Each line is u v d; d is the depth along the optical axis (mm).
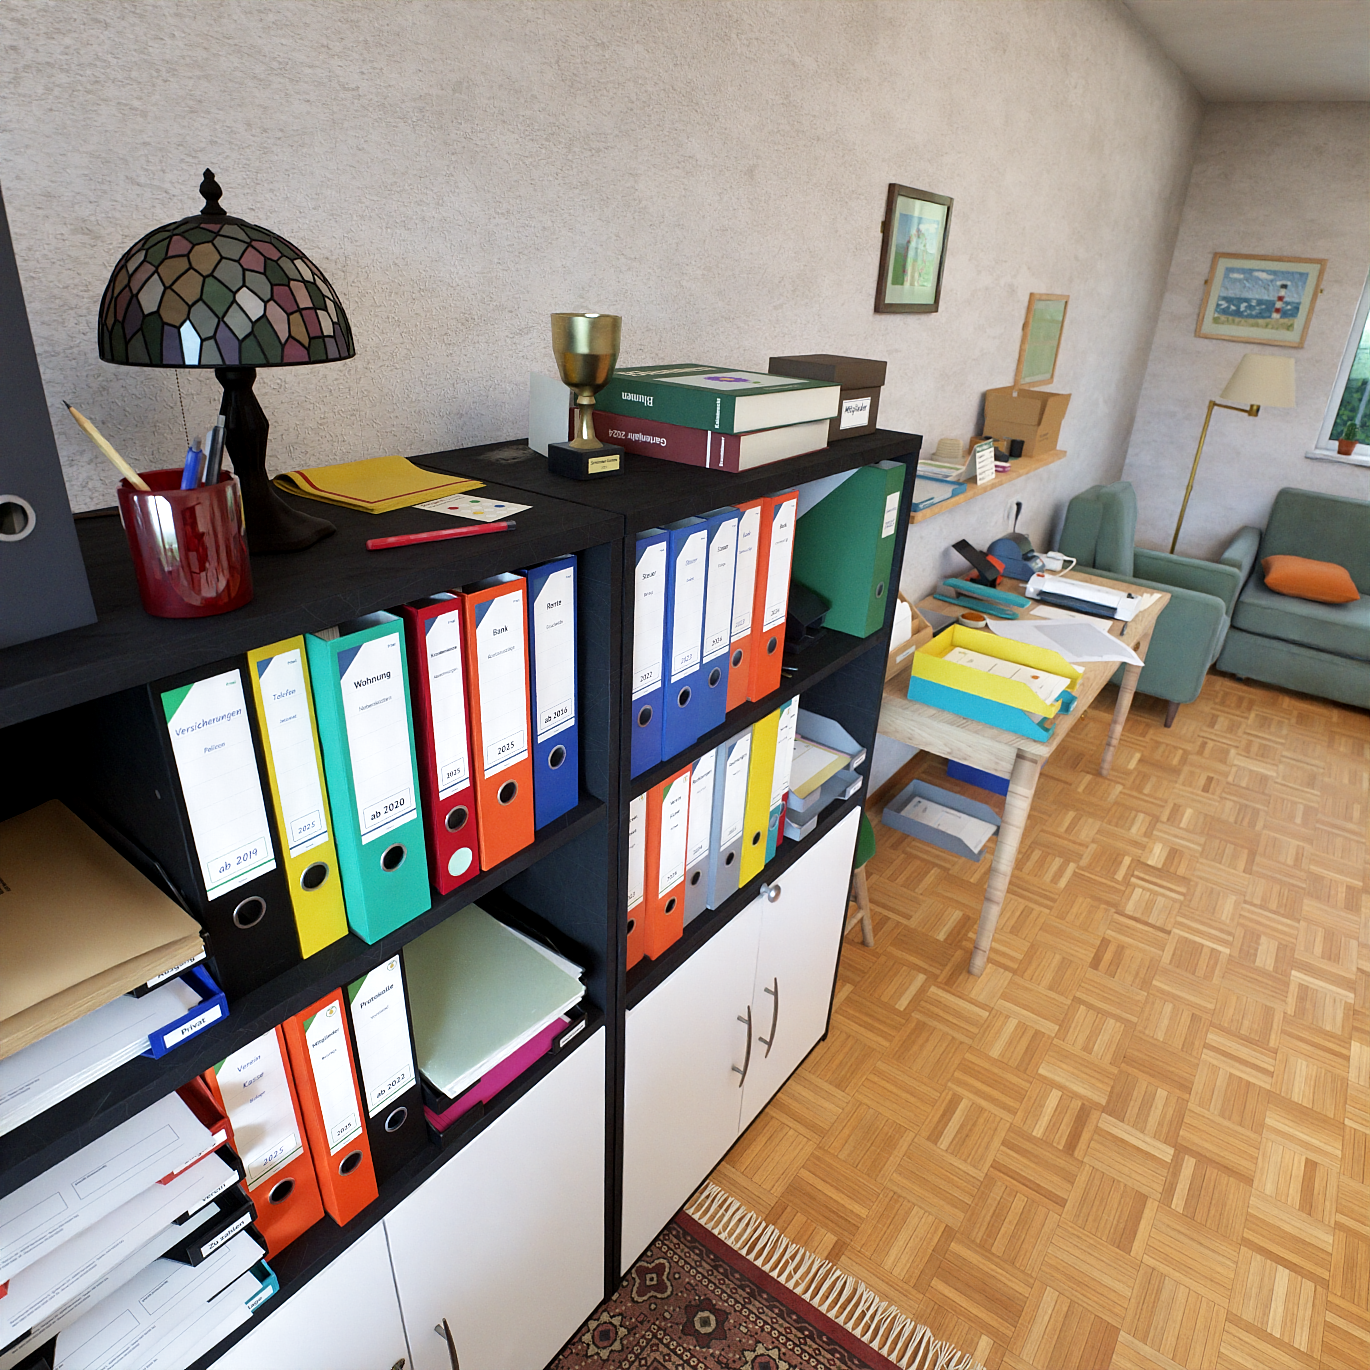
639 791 1157
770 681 1400
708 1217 1738
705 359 1651
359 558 788
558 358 1063
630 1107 1407
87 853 783
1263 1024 2260
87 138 797
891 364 2277
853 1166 1855
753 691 1370
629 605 1020
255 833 747
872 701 1769
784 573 1332
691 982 1451
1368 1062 2150
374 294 1083
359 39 970
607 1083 1320
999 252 2644
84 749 789
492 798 943
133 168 835
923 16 1909
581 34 1208
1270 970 2447
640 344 1497
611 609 995
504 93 1141
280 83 918
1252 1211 1780
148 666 599
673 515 1033
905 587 2813
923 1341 1529
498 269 1219
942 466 2502
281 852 781
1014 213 2652
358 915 849
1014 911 2644
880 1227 1733
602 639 1017
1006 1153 1895
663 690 1159
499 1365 1311
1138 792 3303
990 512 3293
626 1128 1418
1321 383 4369
